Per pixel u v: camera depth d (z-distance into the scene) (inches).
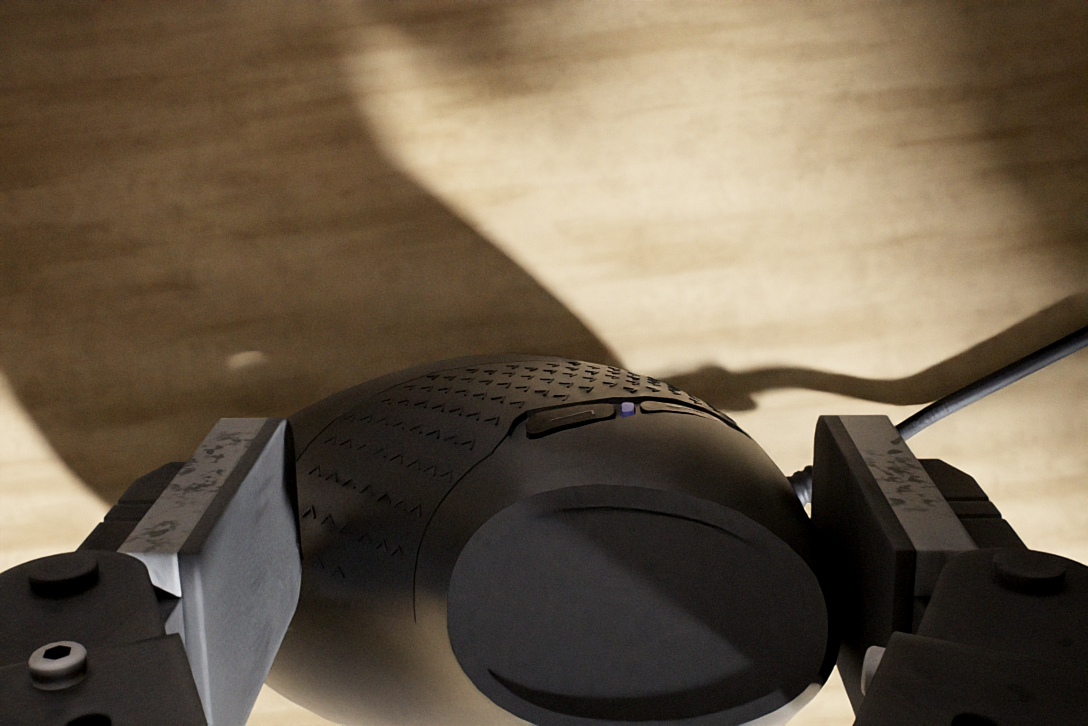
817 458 5.63
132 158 7.52
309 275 7.47
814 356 7.34
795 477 6.91
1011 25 7.32
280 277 7.48
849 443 5.18
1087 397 7.28
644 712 4.81
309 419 6.46
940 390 7.31
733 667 4.77
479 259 7.43
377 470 5.79
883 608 4.44
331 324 7.46
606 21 7.42
